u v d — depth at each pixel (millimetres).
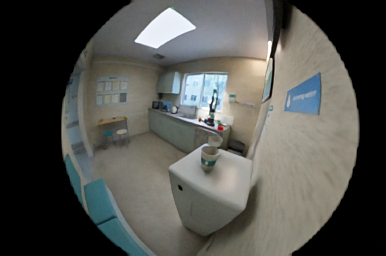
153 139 2483
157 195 942
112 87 1277
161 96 3007
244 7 251
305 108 137
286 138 237
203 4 286
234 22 569
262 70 1404
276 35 184
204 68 2002
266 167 345
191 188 259
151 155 1773
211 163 312
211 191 241
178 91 2484
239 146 1681
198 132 1722
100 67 640
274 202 142
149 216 580
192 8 348
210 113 1649
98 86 841
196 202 274
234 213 197
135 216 472
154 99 2779
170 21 540
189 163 358
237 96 1801
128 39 588
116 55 889
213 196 227
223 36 950
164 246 256
